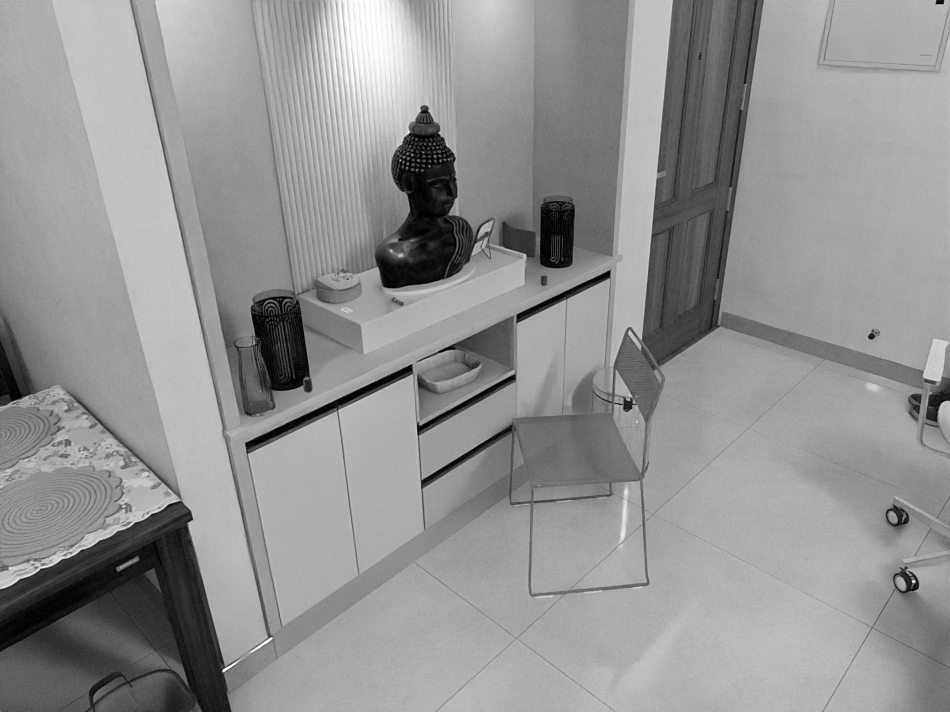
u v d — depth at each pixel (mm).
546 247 2803
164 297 1635
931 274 3405
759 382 3684
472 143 2759
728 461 3097
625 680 2149
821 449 3163
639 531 2719
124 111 1458
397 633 2316
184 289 1664
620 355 2519
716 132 3600
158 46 1450
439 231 2390
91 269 1697
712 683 2136
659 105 2879
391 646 2271
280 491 2030
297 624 2254
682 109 3297
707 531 2713
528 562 2585
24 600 1487
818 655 2218
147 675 1799
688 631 2305
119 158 1478
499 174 2922
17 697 2135
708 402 3521
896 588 2451
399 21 2335
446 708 2077
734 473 3022
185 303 1676
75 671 2211
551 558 2601
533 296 2584
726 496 2891
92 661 2242
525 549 2643
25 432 2008
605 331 3069
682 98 3270
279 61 2079
